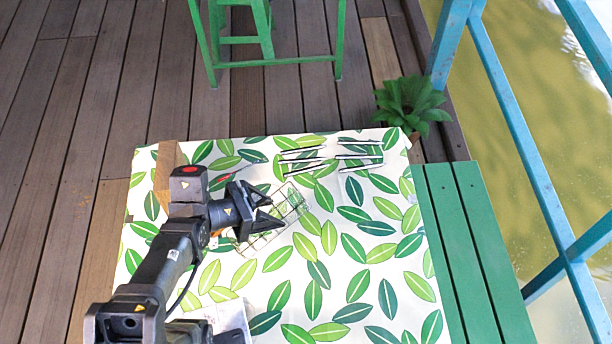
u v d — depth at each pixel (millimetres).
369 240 1052
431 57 1968
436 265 1329
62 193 2017
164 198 951
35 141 2191
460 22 1762
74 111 2279
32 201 1997
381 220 1079
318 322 953
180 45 2525
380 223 1075
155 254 664
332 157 1181
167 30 2597
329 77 2365
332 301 977
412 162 2062
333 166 1166
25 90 2369
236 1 2119
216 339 915
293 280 1004
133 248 1055
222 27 2578
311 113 2235
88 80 2394
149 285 581
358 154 1184
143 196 1131
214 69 2416
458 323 1237
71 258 1847
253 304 977
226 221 841
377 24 2580
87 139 2179
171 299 987
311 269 1017
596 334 1124
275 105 2267
